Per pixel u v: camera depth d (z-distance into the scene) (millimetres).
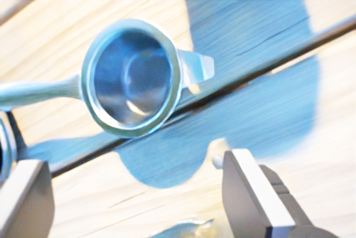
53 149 262
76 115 253
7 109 229
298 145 188
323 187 182
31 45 273
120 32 201
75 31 254
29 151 273
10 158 250
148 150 228
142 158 230
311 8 185
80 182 252
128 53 216
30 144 272
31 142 272
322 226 182
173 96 184
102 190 243
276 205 78
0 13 288
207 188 210
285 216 75
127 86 223
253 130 198
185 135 216
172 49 185
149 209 227
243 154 100
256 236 78
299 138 187
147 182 228
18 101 225
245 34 200
